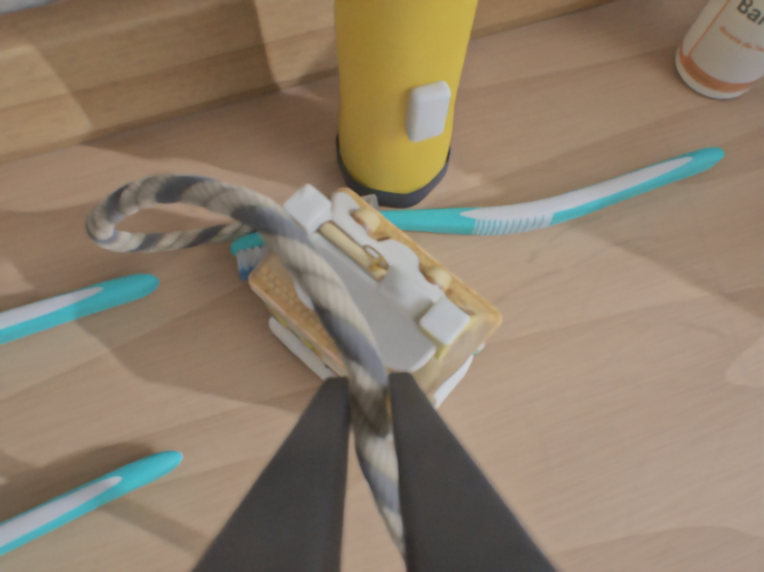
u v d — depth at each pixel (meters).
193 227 0.215
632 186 0.212
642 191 0.218
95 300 0.192
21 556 0.177
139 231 0.214
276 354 0.200
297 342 0.195
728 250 0.219
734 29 0.212
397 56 0.146
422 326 0.131
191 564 0.178
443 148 0.198
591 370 0.202
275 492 0.057
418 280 0.144
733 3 0.207
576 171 0.228
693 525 0.186
